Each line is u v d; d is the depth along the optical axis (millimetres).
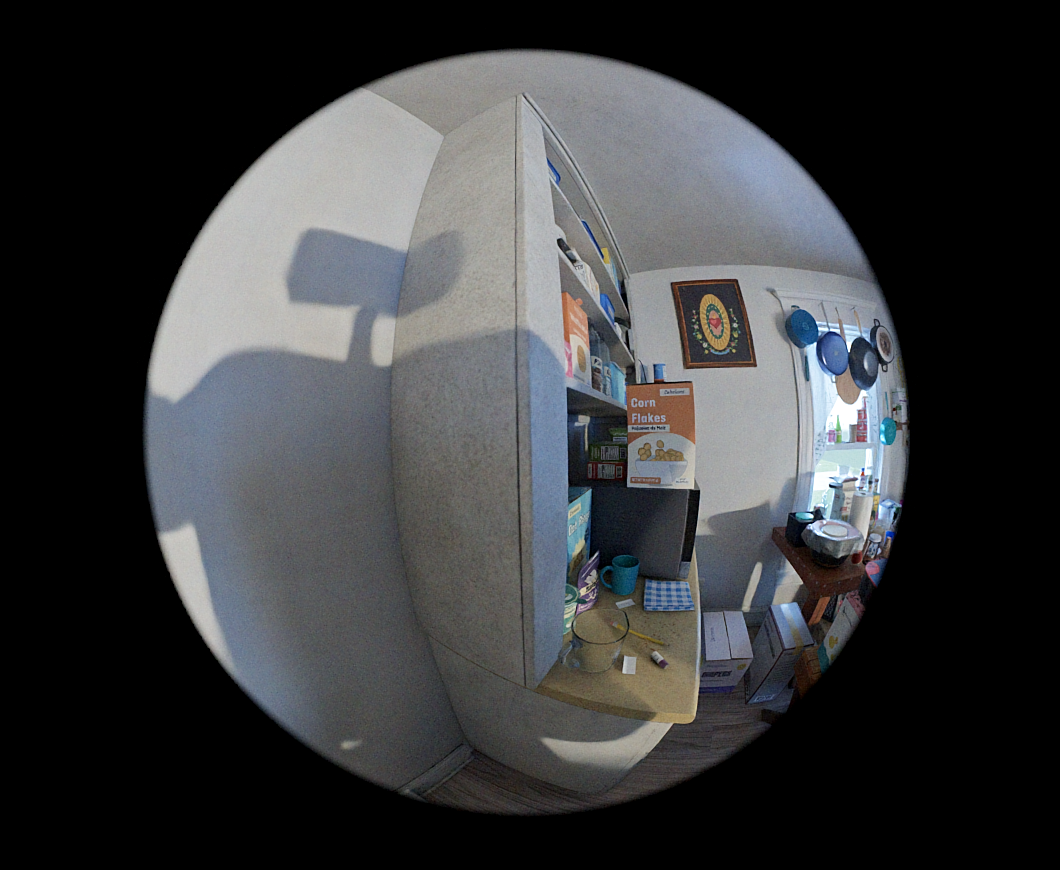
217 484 184
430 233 431
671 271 1345
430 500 413
